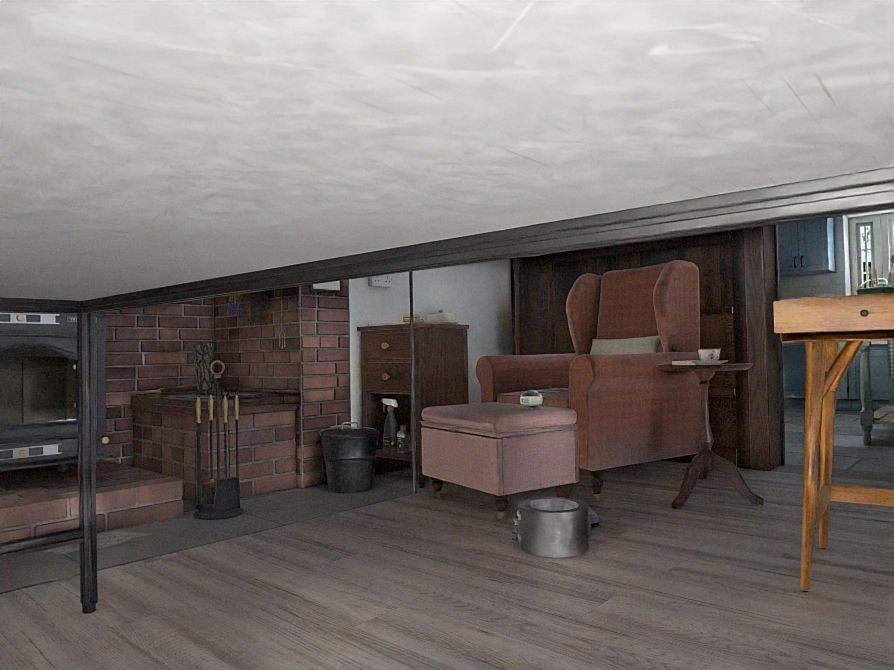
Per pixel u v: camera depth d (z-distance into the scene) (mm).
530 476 2533
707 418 2721
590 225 722
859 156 510
